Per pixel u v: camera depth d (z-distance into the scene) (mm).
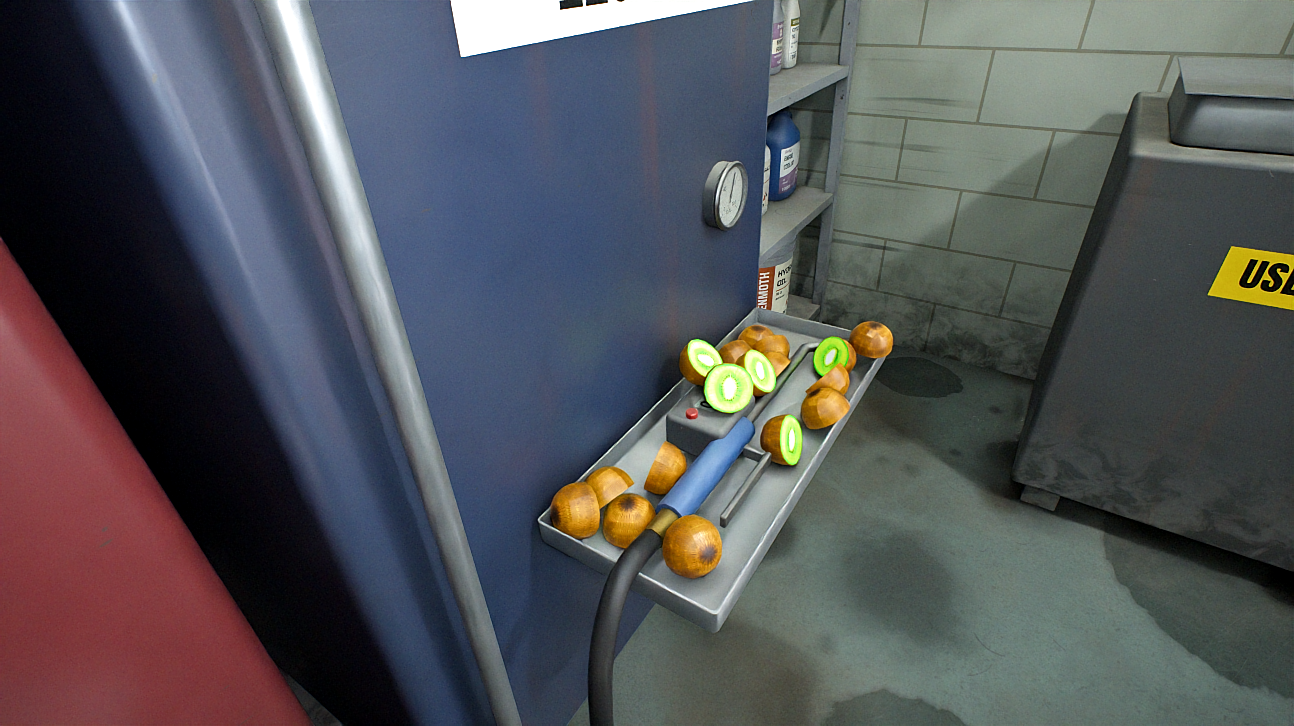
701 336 833
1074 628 1358
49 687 309
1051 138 1766
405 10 368
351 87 353
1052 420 1481
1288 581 1429
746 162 805
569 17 478
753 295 950
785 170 2046
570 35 484
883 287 2253
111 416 308
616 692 1287
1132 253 1236
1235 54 1488
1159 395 1330
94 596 314
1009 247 1960
